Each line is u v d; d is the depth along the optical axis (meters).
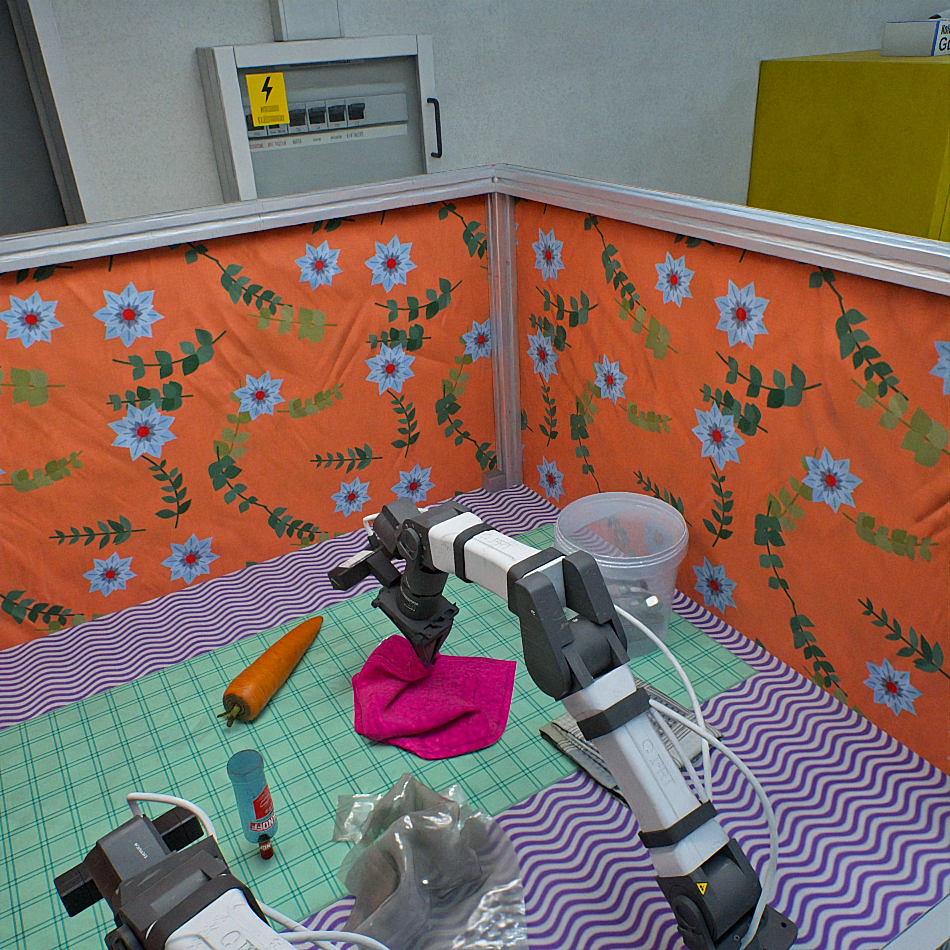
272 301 1.415
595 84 1.784
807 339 1.073
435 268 1.550
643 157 1.917
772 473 1.189
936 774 1.083
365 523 1.193
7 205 1.526
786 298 1.082
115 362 1.322
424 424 1.670
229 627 1.427
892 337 0.971
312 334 1.474
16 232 1.549
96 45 1.325
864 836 1.008
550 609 0.845
